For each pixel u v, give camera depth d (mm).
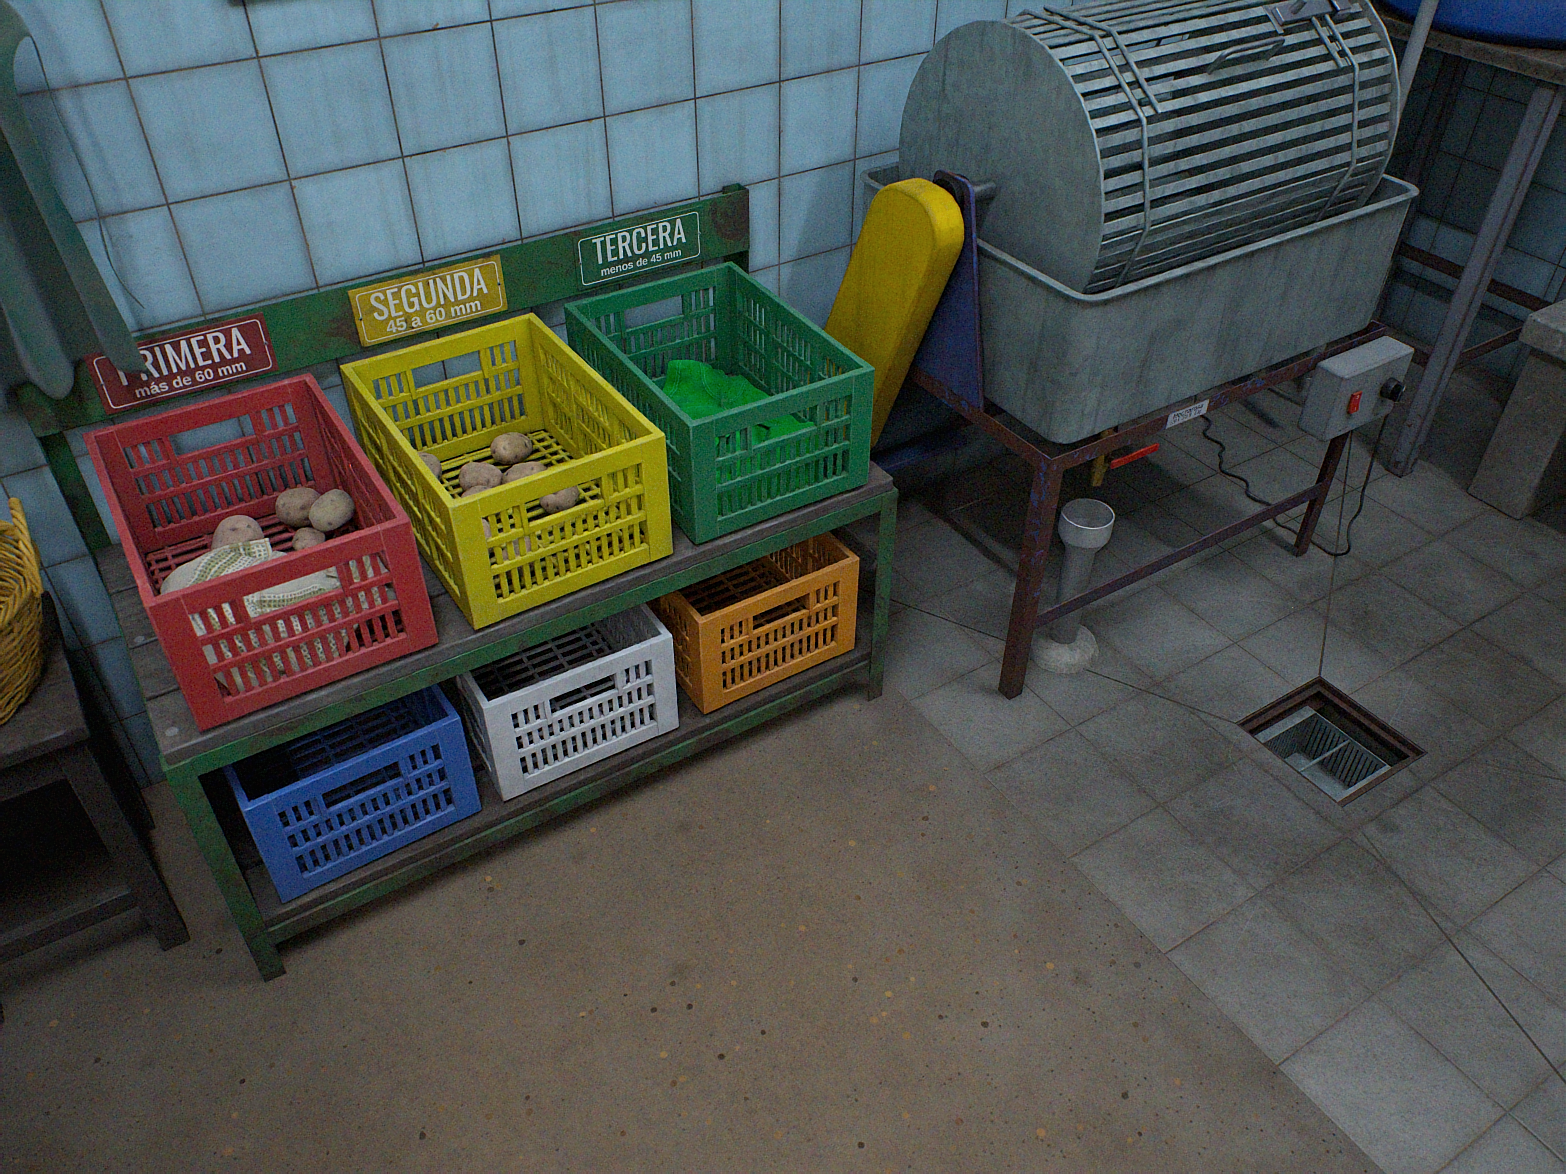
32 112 1376
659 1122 1536
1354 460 2690
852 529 2491
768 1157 1502
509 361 1816
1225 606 2307
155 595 1425
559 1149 1509
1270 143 1779
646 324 1913
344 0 1485
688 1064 1595
